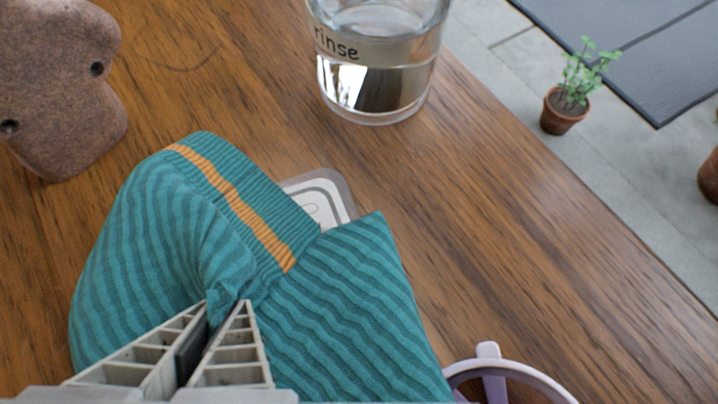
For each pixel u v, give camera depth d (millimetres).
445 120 227
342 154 217
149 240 155
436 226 200
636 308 183
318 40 191
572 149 1140
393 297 162
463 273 190
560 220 202
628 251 195
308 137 222
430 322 180
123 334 148
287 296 174
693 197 1078
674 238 1027
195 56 247
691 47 1304
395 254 176
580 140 1153
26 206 203
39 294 184
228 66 243
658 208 1064
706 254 1010
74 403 78
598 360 174
